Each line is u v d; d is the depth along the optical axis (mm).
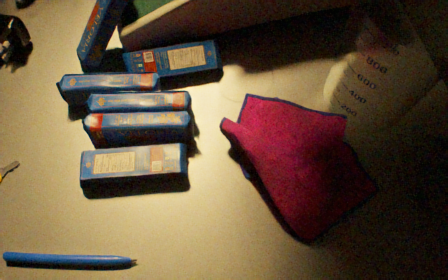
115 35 463
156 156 369
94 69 442
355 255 346
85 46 415
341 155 363
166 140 386
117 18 400
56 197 377
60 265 349
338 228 357
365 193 365
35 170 390
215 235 357
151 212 368
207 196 373
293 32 457
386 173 379
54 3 490
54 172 389
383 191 371
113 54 450
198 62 415
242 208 367
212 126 406
